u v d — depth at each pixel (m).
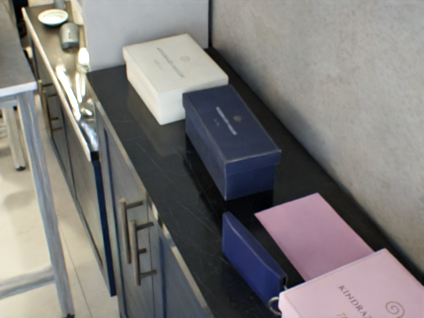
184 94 1.165
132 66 1.296
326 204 1.058
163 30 1.450
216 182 1.091
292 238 0.994
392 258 0.838
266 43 1.262
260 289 0.882
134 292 1.582
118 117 1.254
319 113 1.132
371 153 1.009
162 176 1.113
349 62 1.005
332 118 1.094
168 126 1.232
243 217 1.034
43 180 1.628
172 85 1.208
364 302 0.780
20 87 1.430
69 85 1.835
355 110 1.022
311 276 0.933
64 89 1.818
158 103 1.198
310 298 0.784
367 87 0.975
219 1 1.431
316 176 1.119
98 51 1.412
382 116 0.957
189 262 0.955
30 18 2.170
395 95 0.915
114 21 1.386
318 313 0.766
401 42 0.874
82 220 2.122
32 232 2.263
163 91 1.191
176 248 0.984
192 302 1.049
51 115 2.301
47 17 2.156
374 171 1.013
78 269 2.129
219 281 0.927
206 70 1.254
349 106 1.035
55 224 1.718
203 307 0.917
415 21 0.837
